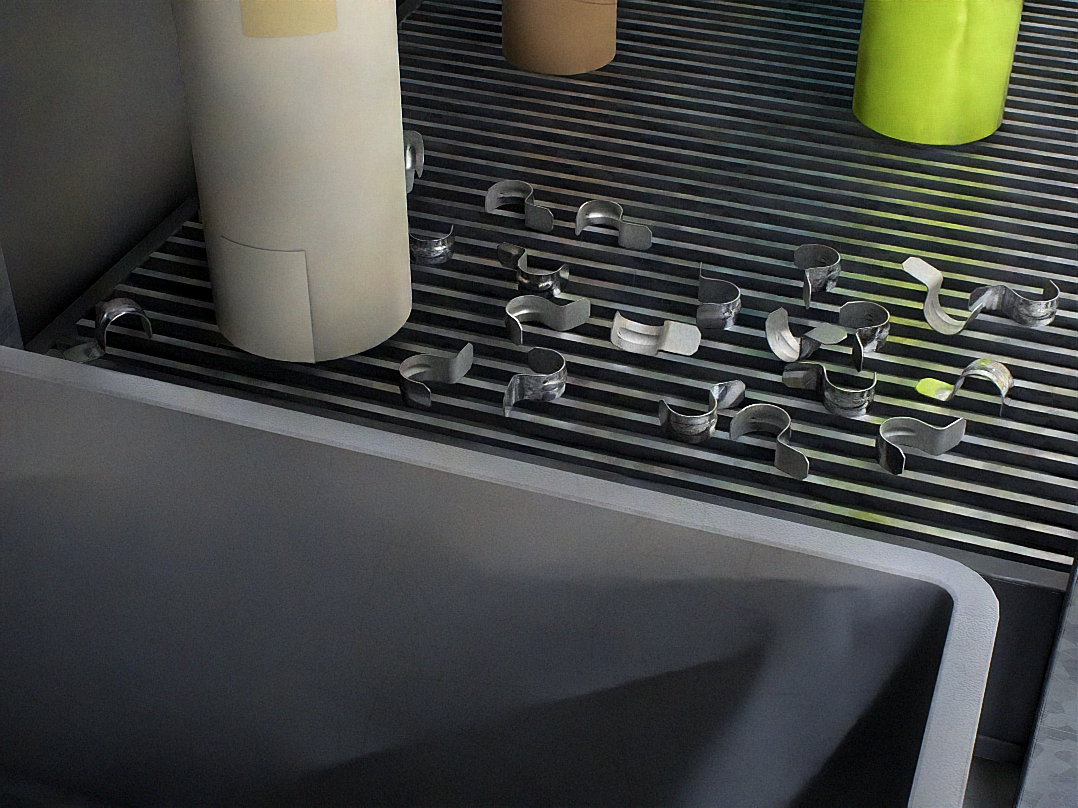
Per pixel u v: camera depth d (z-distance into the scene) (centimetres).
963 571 41.3
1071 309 96.8
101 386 47.9
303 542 48.4
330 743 53.3
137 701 55.7
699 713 46.6
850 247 101.8
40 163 96.1
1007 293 94.4
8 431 50.2
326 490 46.8
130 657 54.4
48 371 48.5
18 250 95.8
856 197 106.5
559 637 46.9
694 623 44.7
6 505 52.2
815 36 127.2
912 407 87.7
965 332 93.6
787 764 46.5
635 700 47.2
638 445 85.1
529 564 45.7
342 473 46.2
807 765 46.3
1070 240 103.0
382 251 88.8
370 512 46.7
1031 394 89.3
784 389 89.8
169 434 47.8
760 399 88.3
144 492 49.6
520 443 85.2
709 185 107.8
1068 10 131.2
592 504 43.6
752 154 111.9
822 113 117.2
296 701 52.7
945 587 41.0
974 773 85.4
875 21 109.4
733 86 120.6
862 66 112.3
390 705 51.2
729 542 42.7
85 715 57.2
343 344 90.2
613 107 118.1
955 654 39.0
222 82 81.3
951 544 79.2
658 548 43.7
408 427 86.4
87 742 58.1
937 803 35.3
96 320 92.0
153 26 104.6
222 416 46.7
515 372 90.5
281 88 80.8
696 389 89.4
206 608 51.6
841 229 103.6
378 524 46.9
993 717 81.7
